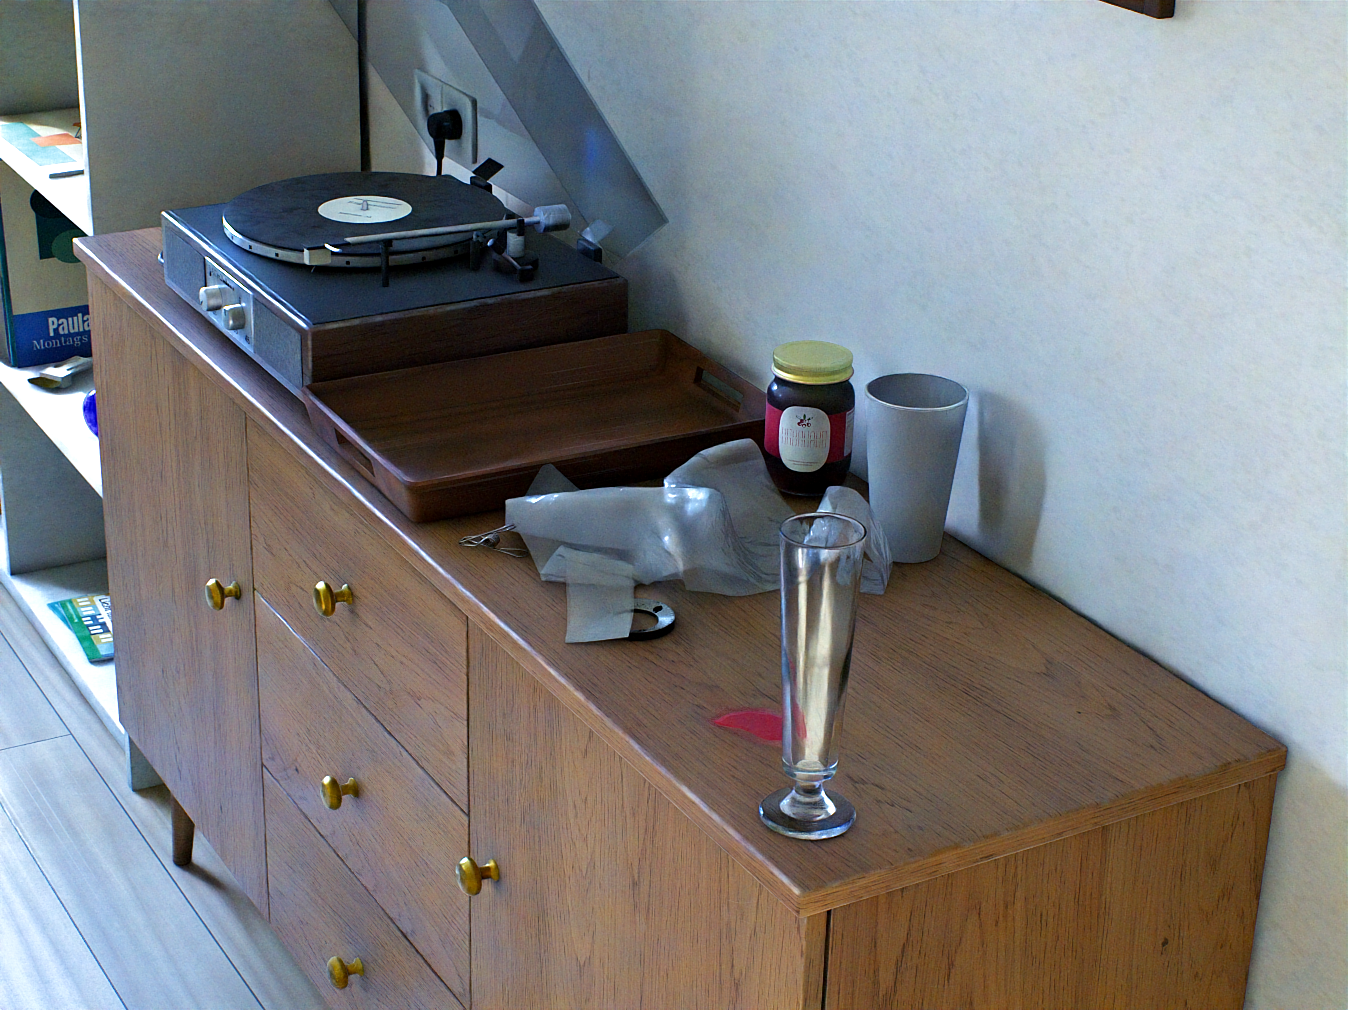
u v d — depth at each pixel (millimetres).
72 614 3680
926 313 2169
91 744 3499
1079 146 1941
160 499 2802
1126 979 1841
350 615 2319
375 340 2373
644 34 2522
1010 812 1727
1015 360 2066
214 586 2588
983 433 2125
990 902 1734
